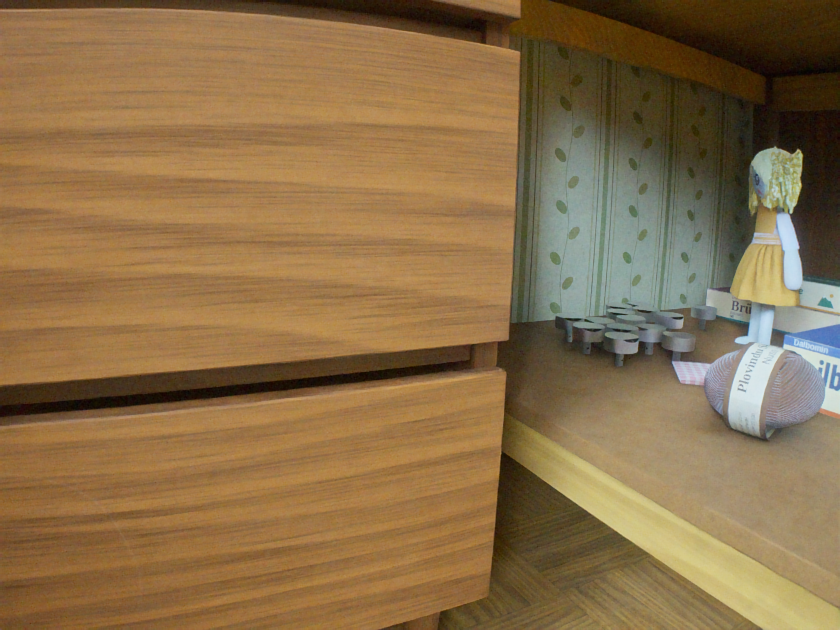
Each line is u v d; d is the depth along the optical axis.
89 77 0.243
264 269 0.305
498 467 0.408
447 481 0.390
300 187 0.305
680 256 1.095
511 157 0.360
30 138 0.236
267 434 0.325
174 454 0.302
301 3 0.333
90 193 0.256
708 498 0.346
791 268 0.673
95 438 0.280
